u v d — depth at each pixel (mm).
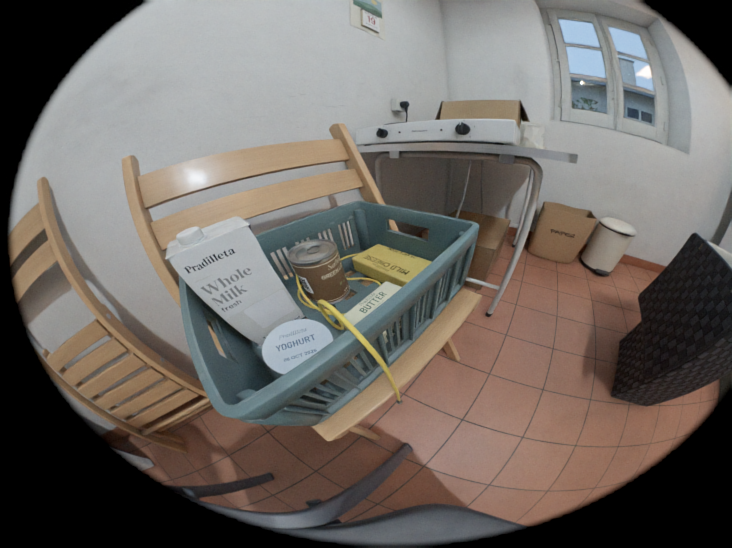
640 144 526
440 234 307
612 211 837
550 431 222
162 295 281
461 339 623
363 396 161
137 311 219
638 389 161
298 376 80
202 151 290
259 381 123
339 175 363
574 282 820
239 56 216
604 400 240
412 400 418
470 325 680
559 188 999
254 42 211
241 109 310
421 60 697
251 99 314
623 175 694
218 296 155
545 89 697
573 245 894
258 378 128
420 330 230
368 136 534
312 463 192
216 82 224
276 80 328
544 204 1058
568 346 499
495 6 381
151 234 150
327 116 504
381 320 125
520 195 1182
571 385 350
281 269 572
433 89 881
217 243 145
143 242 139
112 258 172
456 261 230
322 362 90
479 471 156
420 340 236
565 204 1023
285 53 290
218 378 72
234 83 257
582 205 954
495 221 977
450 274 248
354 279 349
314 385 90
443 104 663
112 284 169
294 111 418
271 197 278
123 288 194
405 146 452
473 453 222
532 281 878
